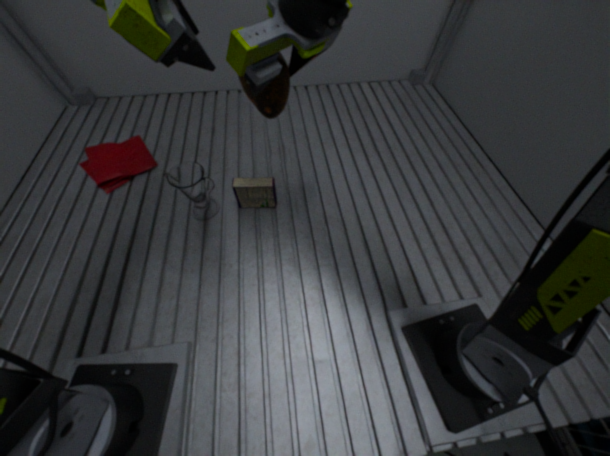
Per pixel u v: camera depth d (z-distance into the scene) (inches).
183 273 18.85
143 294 17.48
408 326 15.51
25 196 21.86
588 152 17.64
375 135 27.30
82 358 14.70
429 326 15.54
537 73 20.36
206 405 14.19
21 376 7.27
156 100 30.48
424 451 13.33
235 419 13.88
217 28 25.83
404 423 13.95
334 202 22.21
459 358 12.46
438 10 27.34
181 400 13.73
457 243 20.24
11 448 7.32
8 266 18.60
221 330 16.77
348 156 25.43
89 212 21.49
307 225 21.40
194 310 16.97
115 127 27.06
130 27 6.72
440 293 18.18
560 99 18.97
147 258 19.44
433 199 22.65
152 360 14.72
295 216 21.31
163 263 18.92
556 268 6.67
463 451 37.46
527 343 8.74
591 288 6.19
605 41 16.13
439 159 25.48
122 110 28.70
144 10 6.94
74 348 15.59
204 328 16.38
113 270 18.37
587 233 5.72
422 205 22.25
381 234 20.60
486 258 19.57
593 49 16.76
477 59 25.91
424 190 23.57
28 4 22.31
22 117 23.65
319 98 31.69
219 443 13.33
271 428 13.74
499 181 24.02
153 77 28.92
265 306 17.22
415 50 30.62
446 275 18.73
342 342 16.11
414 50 30.61
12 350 15.72
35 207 21.22
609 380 15.29
